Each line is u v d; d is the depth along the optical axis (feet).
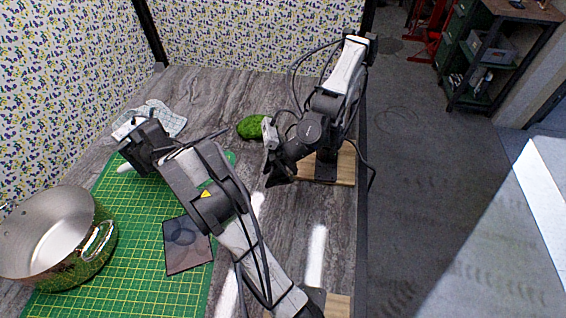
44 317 1.849
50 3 2.313
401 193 5.977
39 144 2.413
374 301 4.546
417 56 9.916
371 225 5.485
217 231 1.223
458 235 5.297
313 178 2.611
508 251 5.046
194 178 1.367
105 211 2.159
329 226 2.336
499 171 6.342
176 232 2.279
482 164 6.491
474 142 6.985
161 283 2.020
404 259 5.012
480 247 5.117
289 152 2.040
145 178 2.678
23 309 1.888
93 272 2.001
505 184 6.084
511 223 5.434
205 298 1.952
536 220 5.454
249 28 3.443
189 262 2.110
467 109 7.882
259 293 1.287
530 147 6.836
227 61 3.903
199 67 4.044
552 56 5.653
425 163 6.531
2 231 1.905
